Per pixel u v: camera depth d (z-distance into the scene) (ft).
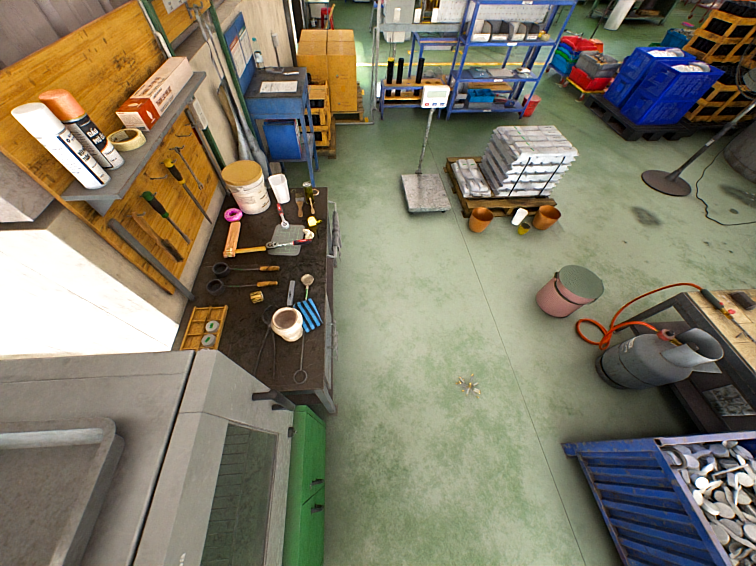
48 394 1.329
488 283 7.647
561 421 5.659
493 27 11.082
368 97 14.486
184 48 4.816
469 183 9.060
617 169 10.936
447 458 5.264
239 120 6.028
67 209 2.418
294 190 5.671
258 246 4.769
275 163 9.641
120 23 3.022
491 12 10.909
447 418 5.666
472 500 4.903
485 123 12.998
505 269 7.940
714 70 10.780
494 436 5.488
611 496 4.454
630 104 12.282
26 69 2.100
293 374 3.495
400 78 11.987
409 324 6.891
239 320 3.945
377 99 13.789
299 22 18.580
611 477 4.440
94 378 1.376
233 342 3.753
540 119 13.302
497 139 8.937
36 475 1.140
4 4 2.436
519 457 5.288
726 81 11.072
